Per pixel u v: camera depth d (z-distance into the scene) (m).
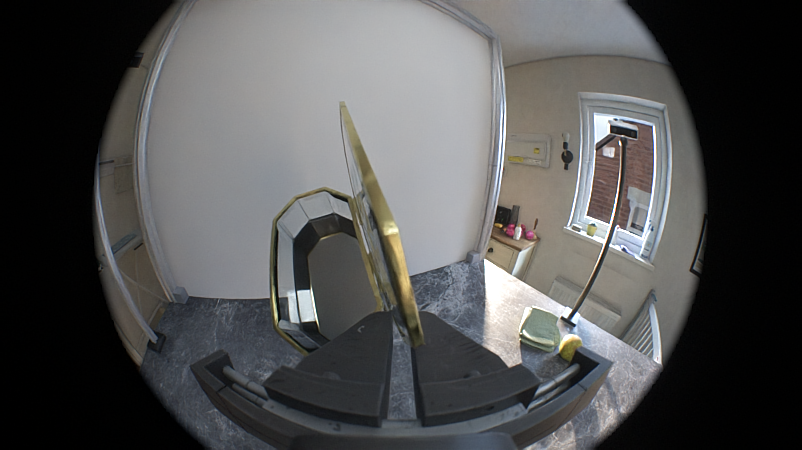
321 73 0.276
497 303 0.402
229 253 0.276
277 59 0.219
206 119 0.181
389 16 0.277
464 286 0.486
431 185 0.477
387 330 0.079
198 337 0.134
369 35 0.283
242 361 0.155
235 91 0.199
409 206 0.463
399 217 0.458
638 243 0.394
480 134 0.514
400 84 0.359
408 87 0.369
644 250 0.314
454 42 0.376
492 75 0.466
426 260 0.547
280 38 0.199
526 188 1.238
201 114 0.169
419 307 0.402
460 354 0.054
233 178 0.253
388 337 0.072
